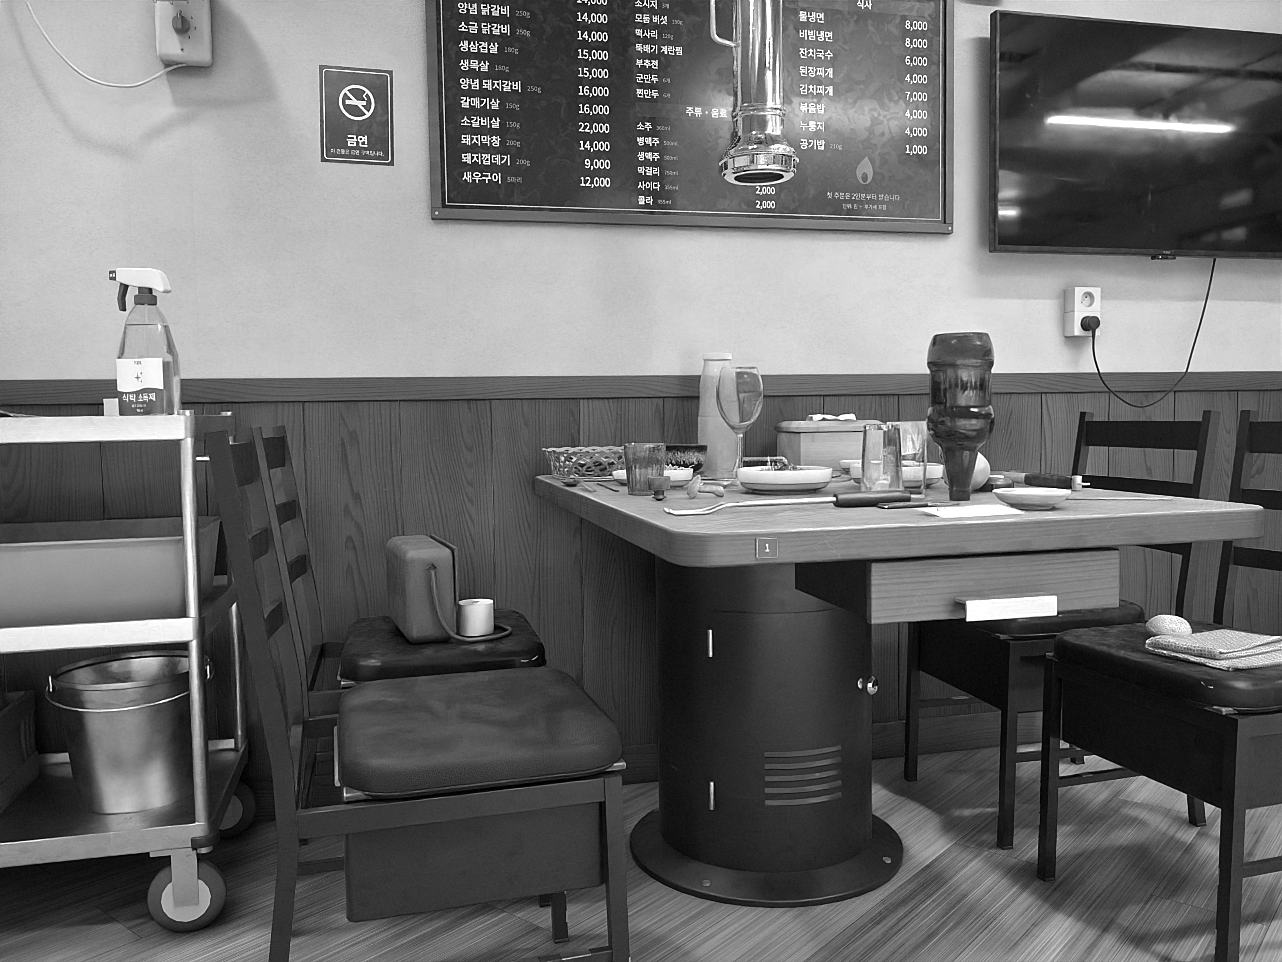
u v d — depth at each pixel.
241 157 2.134
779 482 1.620
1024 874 1.911
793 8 2.382
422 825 1.246
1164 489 2.192
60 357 2.076
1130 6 2.603
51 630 1.638
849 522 1.217
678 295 2.370
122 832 1.680
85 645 1.651
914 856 1.996
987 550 1.221
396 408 2.238
